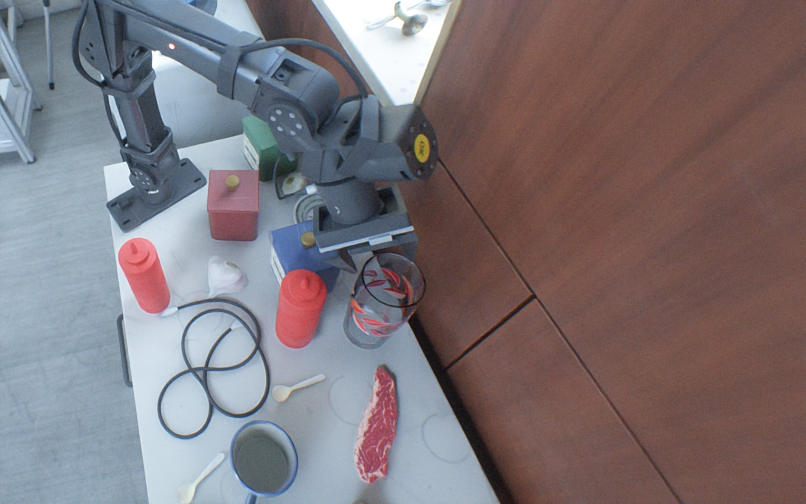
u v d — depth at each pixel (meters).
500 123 0.466
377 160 0.459
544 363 0.482
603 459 0.435
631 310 0.373
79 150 2.126
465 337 0.615
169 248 0.845
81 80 2.404
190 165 0.932
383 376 0.663
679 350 0.342
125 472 1.366
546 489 0.525
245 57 0.490
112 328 1.622
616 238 0.371
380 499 0.592
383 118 0.467
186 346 0.740
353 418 0.648
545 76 0.401
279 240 0.706
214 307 0.769
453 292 0.618
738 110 0.275
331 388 0.674
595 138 0.369
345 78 0.794
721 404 0.322
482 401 0.611
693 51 0.291
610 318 0.393
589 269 0.402
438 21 0.688
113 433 1.431
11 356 1.621
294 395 0.676
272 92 0.478
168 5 0.524
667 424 0.365
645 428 0.384
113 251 1.797
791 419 0.285
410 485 0.596
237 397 0.686
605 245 0.382
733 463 0.323
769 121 0.263
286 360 0.705
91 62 0.619
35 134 2.230
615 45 0.337
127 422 1.442
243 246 0.824
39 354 1.609
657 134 0.323
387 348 0.692
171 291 0.797
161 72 0.937
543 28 0.392
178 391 0.704
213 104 1.029
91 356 1.577
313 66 0.482
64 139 2.181
